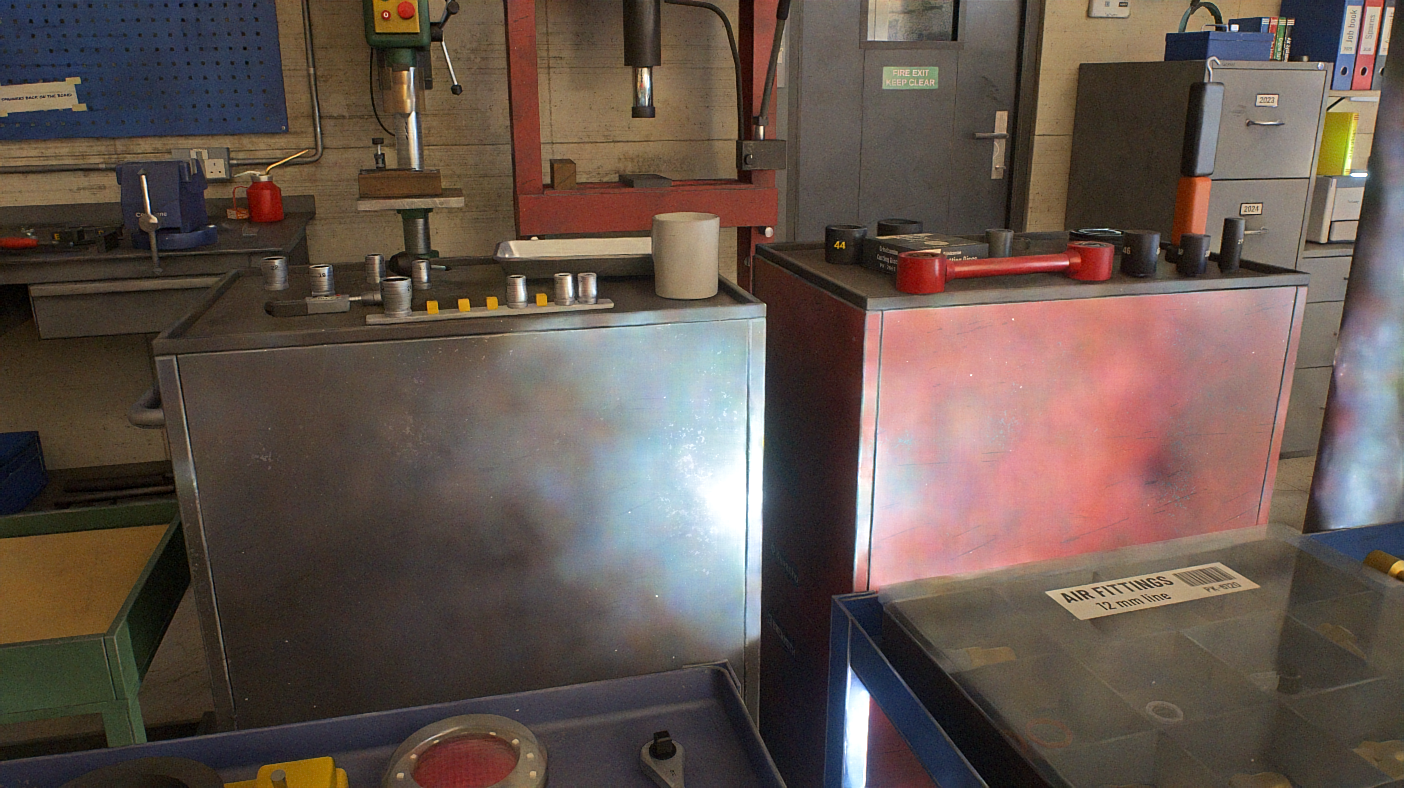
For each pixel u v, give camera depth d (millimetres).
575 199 2732
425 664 1147
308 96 2828
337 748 660
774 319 1484
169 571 1248
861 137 3331
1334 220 3278
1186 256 1324
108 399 2926
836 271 1382
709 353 1124
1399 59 1022
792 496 1463
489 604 1145
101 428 2943
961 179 3462
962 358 1206
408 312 1099
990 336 1207
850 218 3402
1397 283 1057
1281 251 3061
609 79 3020
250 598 1074
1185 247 1323
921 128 3373
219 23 2699
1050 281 1309
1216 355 1300
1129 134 3158
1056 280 1316
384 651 1130
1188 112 1385
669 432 1140
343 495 1067
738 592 1222
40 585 1292
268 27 2732
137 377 2929
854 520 1238
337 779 583
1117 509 1331
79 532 1449
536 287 1283
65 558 1368
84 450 2949
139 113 2712
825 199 3361
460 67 2906
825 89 3254
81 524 1465
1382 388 1089
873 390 1189
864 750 784
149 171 2166
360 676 1131
